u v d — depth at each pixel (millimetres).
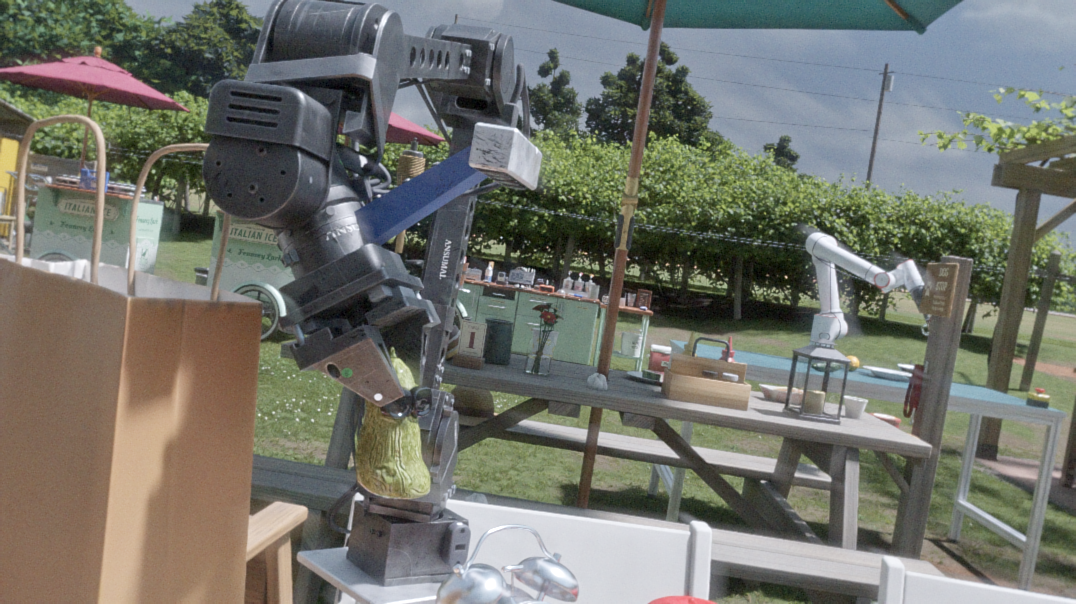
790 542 2542
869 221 13542
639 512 4546
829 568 2346
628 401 2683
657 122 48173
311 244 581
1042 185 7941
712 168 14399
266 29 586
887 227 13332
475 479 4704
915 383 3682
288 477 2428
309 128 531
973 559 4575
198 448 594
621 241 3006
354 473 2573
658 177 14495
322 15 586
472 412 3608
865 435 2665
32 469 595
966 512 4723
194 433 591
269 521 1243
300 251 584
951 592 1179
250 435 619
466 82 943
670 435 3026
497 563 1191
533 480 4872
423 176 586
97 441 542
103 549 529
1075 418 7168
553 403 2694
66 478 567
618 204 13710
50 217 8697
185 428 587
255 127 522
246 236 8502
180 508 588
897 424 3765
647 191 14051
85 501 547
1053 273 11118
